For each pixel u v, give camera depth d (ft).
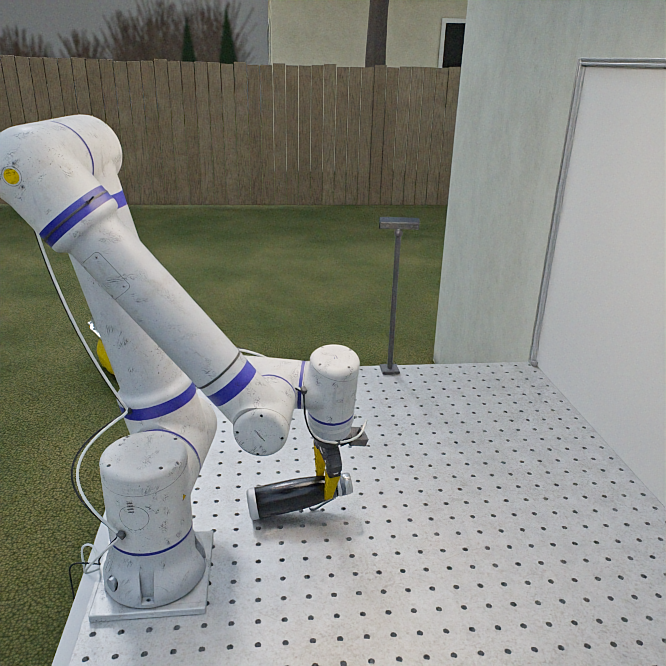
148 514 3.759
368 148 24.952
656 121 5.052
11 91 22.936
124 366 4.067
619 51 5.993
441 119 24.796
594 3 6.433
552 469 5.474
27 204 3.202
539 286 7.802
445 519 4.846
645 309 5.236
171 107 23.655
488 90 9.464
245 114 24.005
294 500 4.701
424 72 24.055
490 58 9.364
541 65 7.658
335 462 4.449
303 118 24.268
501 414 6.302
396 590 4.193
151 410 4.132
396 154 25.153
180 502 3.888
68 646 3.770
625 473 5.450
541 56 7.655
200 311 3.608
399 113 24.548
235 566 4.356
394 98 24.312
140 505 3.723
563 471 5.452
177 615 3.965
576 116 6.292
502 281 9.022
